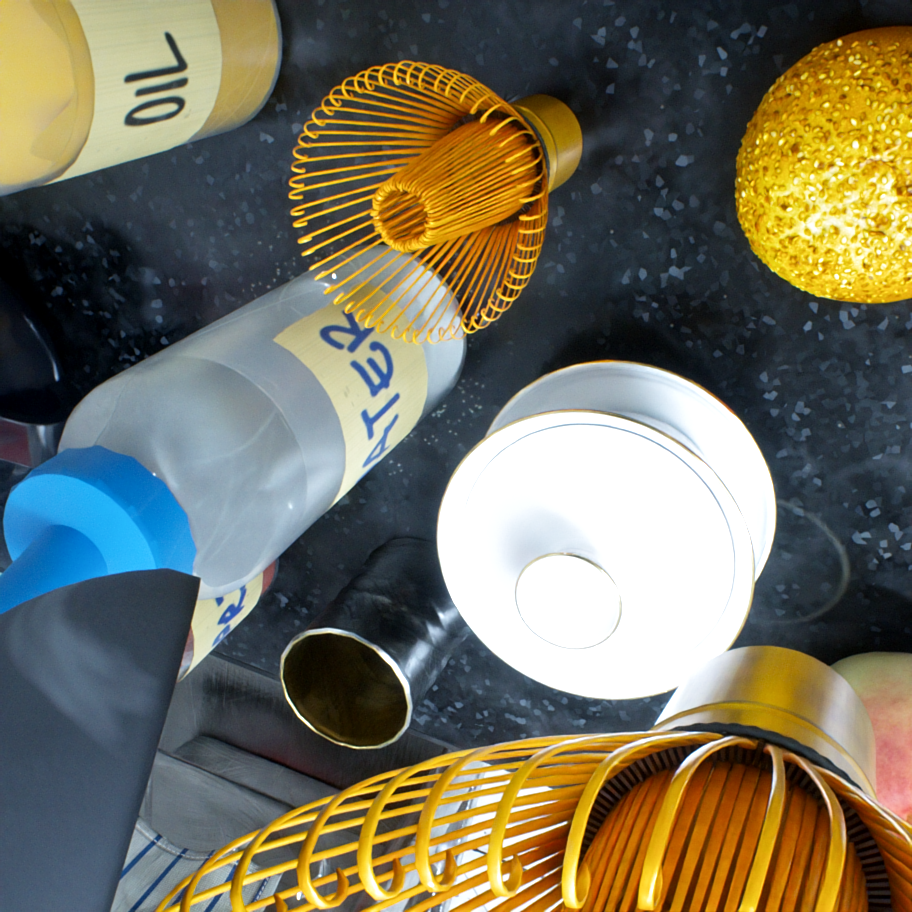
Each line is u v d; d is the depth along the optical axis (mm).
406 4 340
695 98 327
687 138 333
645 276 357
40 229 425
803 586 393
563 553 314
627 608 336
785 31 310
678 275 354
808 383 357
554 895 111
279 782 1097
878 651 396
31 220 425
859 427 358
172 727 1152
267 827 56
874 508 370
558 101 338
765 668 137
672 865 86
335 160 373
